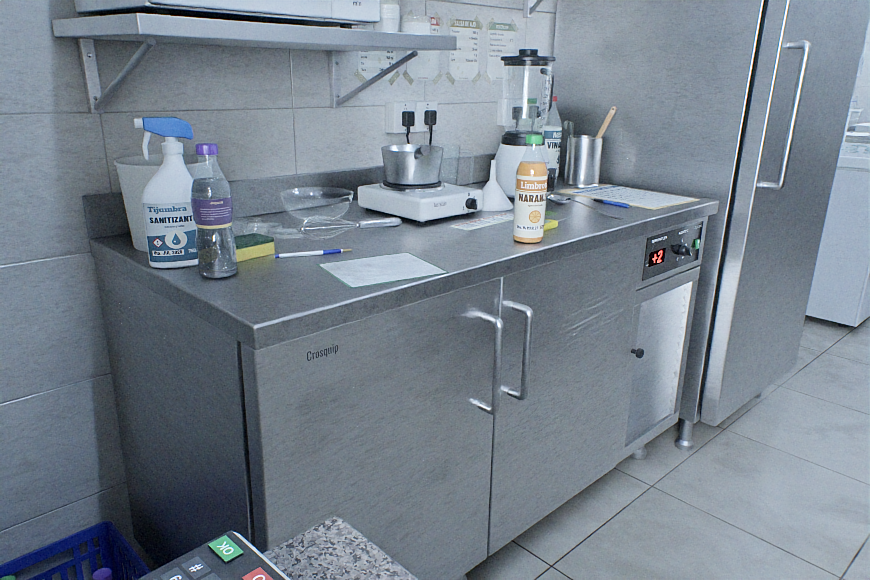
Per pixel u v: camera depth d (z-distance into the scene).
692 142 2.021
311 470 1.115
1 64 1.242
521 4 2.159
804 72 1.821
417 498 1.330
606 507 1.992
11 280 1.334
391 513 1.285
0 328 1.341
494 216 1.684
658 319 1.951
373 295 1.096
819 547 1.854
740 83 1.891
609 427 1.847
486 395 1.411
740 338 2.132
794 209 2.190
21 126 1.285
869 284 3.346
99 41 1.342
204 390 1.140
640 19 2.061
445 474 1.376
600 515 1.956
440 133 2.044
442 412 1.321
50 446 1.462
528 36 2.218
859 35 2.204
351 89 1.780
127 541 1.641
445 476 1.378
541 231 1.428
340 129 1.785
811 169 2.208
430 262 1.278
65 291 1.406
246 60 1.560
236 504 1.140
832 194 3.312
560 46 2.280
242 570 0.401
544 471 1.655
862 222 3.247
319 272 1.203
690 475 2.159
